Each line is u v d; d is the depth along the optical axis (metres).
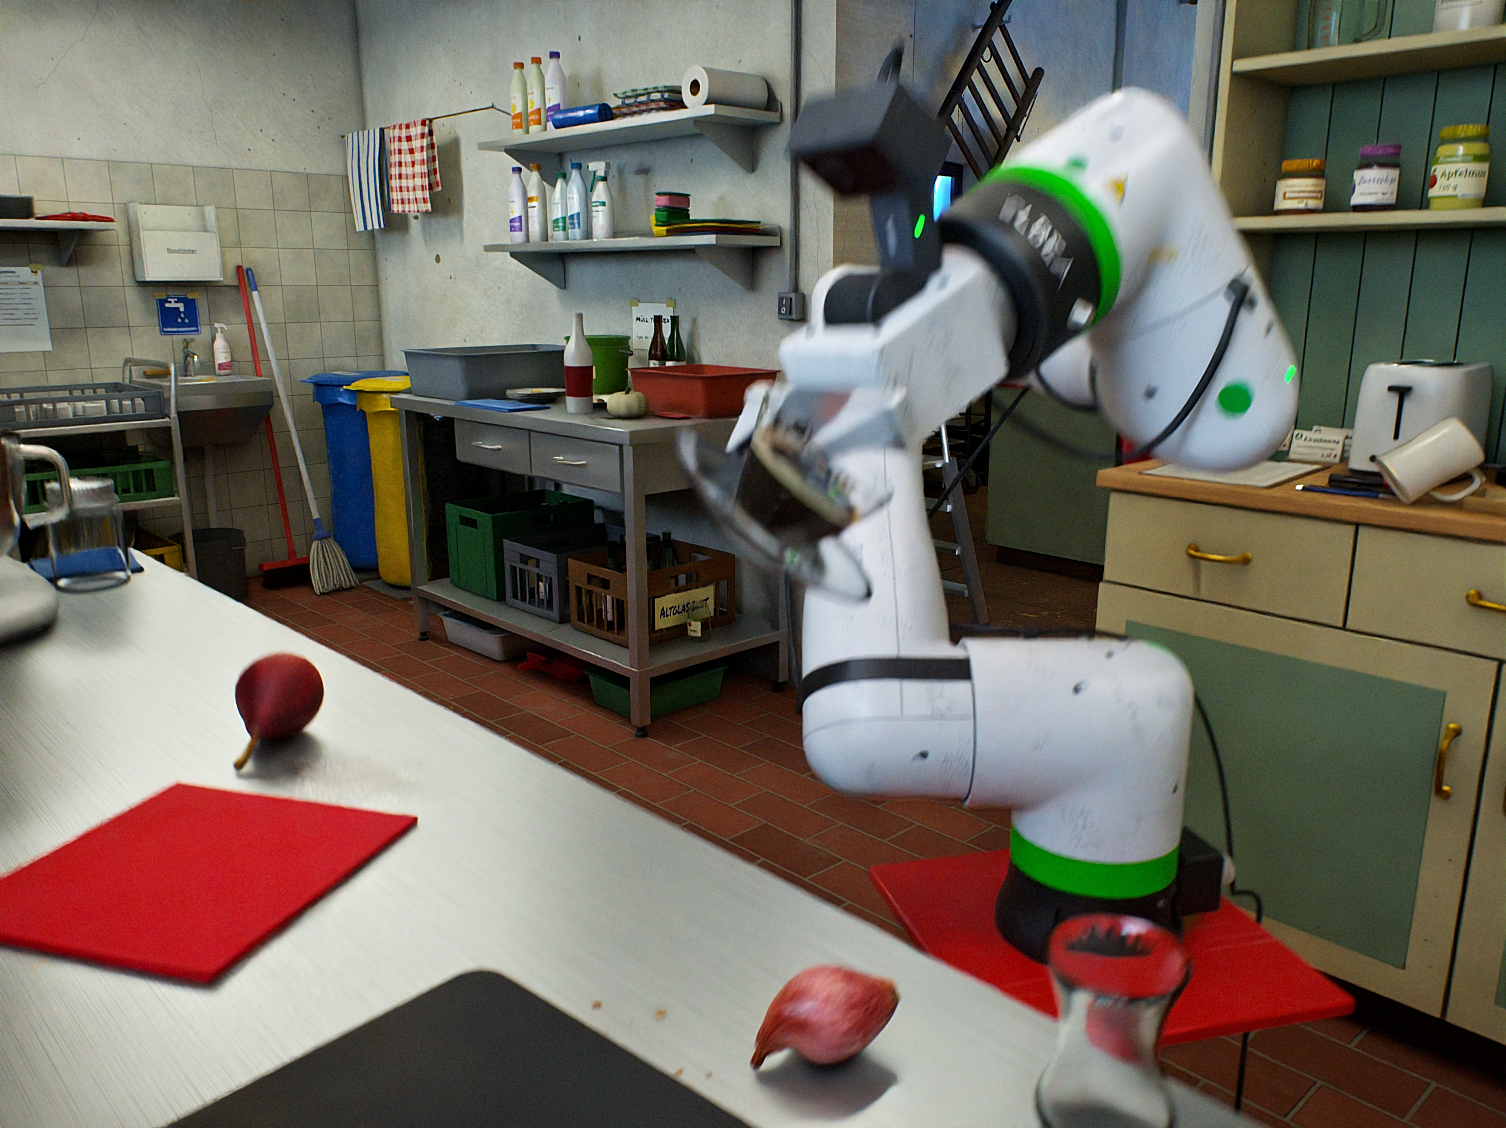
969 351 0.587
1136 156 0.636
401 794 0.843
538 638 3.495
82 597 1.370
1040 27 8.056
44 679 1.088
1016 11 7.845
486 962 0.636
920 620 0.943
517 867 0.739
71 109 4.227
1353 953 1.909
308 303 4.927
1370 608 1.799
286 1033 0.576
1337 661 1.848
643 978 0.621
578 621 3.495
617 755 3.093
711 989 0.612
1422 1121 1.746
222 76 4.551
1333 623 1.843
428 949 0.648
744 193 3.401
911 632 0.934
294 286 4.874
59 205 4.247
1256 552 1.913
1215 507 1.951
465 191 4.483
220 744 0.935
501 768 0.889
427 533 4.367
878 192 0.579
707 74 3.096
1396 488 1.788
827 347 0.570
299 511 5.056
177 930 0.658
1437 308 2.142
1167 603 2.044
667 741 3.187
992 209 0.602
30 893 0.698
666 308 3.735
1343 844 1.889
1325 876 1.919
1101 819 0.906
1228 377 0.674
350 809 0.808
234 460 4.831
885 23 3.188
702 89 3.114
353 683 1.077
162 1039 0.572
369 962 0.636
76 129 4.249
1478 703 1.711
